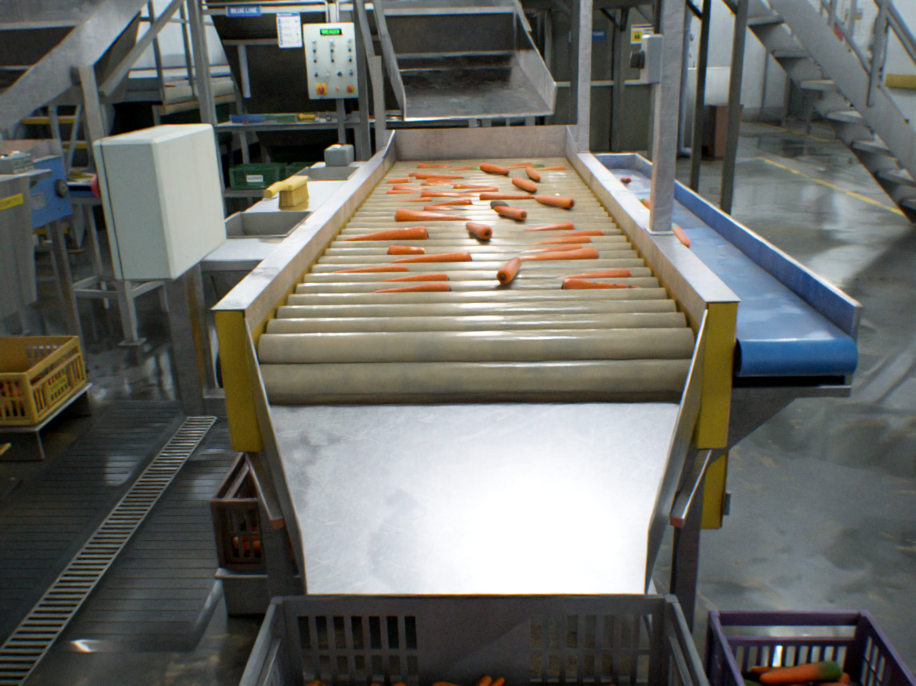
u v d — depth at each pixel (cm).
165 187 126.6
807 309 140.9
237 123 646.4
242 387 132.6
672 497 118.0
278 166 677.1
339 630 199.8
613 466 123.3
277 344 132.8
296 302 152.1
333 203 216.9
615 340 130.2
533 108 332.2
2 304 281.5
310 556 115.5
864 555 222.4
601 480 121.7
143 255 129.0
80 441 302.3
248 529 198.3
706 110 1032.1
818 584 211.1
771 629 195.5
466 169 312.2
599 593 109.9
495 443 127.0
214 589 215.6
